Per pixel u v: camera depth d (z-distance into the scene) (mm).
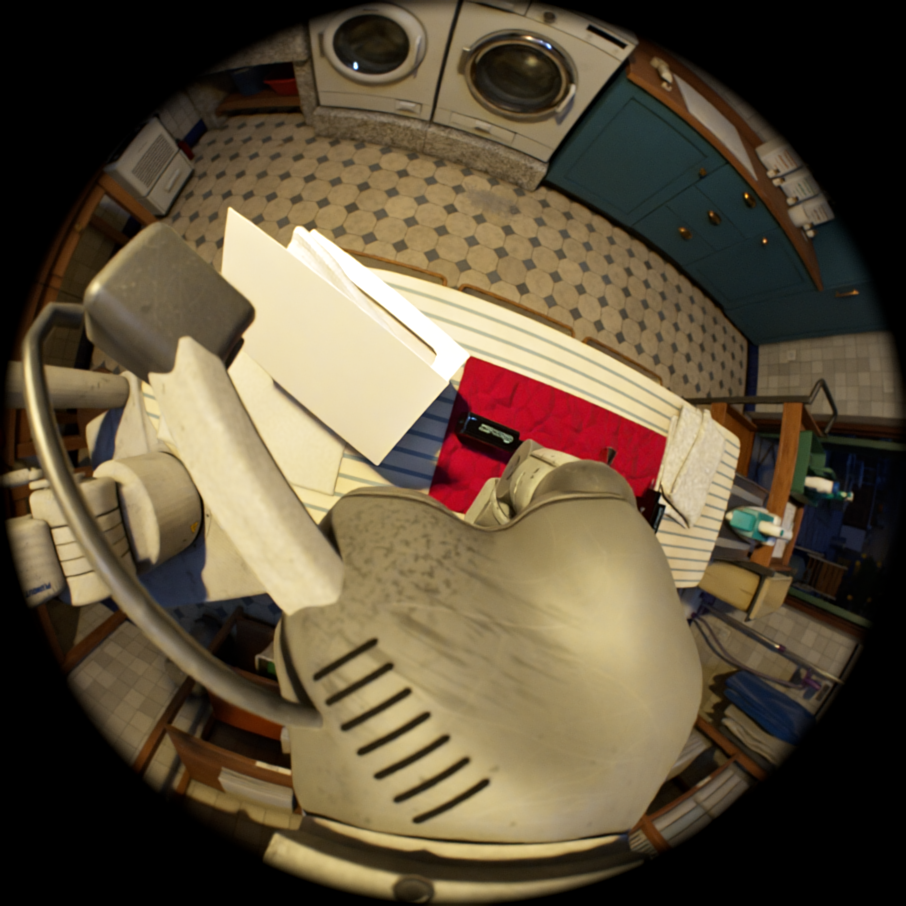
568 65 458
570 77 512
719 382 1633
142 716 511
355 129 957
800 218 559
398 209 1148
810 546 2627
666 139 628
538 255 1297
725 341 1630
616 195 1092
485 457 413
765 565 604
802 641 793
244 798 402
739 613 1345
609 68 420
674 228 1109
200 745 419
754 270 1023
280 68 614
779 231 670
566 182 1132
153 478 254
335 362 188
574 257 1335
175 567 340
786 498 592
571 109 692
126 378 290
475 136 997
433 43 467
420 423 394
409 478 398
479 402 404
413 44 457
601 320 1393
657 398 469
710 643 1461
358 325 158
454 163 1164
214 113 688
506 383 410
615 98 543
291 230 1062
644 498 448
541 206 1275
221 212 959
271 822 410
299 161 1005
